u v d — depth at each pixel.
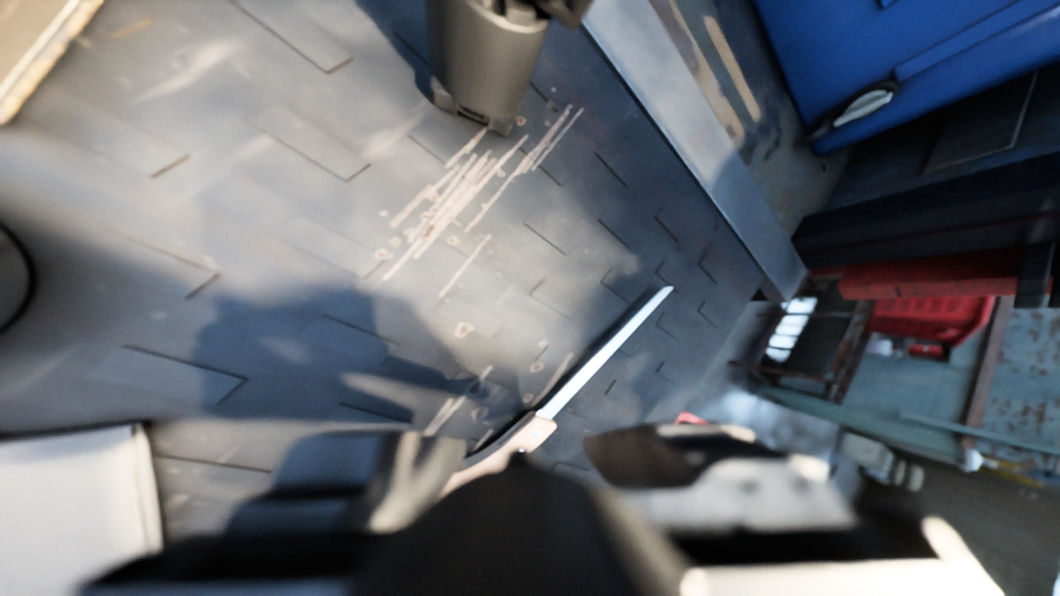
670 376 0.246
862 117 0.277
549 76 0.163
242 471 0.116
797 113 0.307
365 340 0.132
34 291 0.088
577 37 0.170
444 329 0.150
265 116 0.108
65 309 0.091
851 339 1.257
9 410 0.088
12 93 0.081
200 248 0.104
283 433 0.122
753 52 0.257
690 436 0.064
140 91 0.094
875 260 0.302
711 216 0.252
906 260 0.316
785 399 1.760
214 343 0.109
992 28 0.203
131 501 0.095
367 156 0.126
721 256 0.266
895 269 0.318
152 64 0.095
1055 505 2.629
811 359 1.387
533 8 0.097
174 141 0.099
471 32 0.097
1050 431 0.979
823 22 0.238
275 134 0.110
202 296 0.106
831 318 1.462
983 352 1.239
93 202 0.092
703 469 0.051
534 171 0.165
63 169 0.088
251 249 0.111
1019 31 0.200
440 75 0.121
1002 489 2.875
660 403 0.245
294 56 0.111
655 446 0.067
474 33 0.097
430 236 0.142
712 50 0.230
